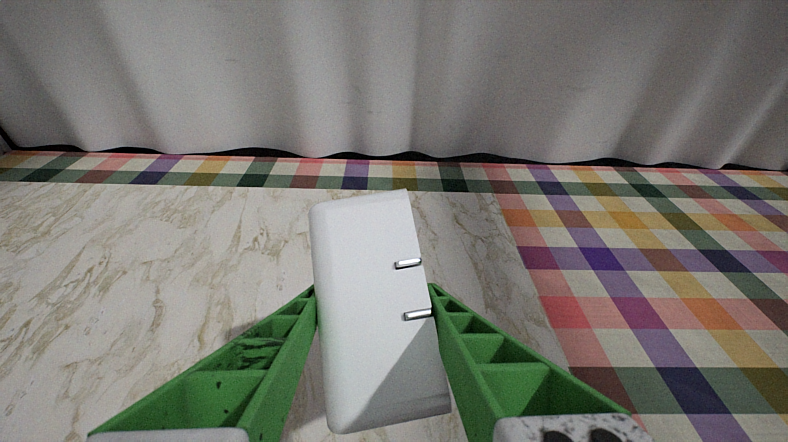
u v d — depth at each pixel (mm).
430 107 464
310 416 218
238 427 54
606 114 469
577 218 399
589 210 413
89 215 366
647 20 396
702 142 496
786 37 402
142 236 344
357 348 105
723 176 494
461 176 464
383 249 116
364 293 111
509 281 316
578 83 431
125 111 456
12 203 377
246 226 362
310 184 433
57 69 412
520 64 432
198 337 258
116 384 228
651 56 430
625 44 409
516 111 469
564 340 269
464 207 406
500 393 73
